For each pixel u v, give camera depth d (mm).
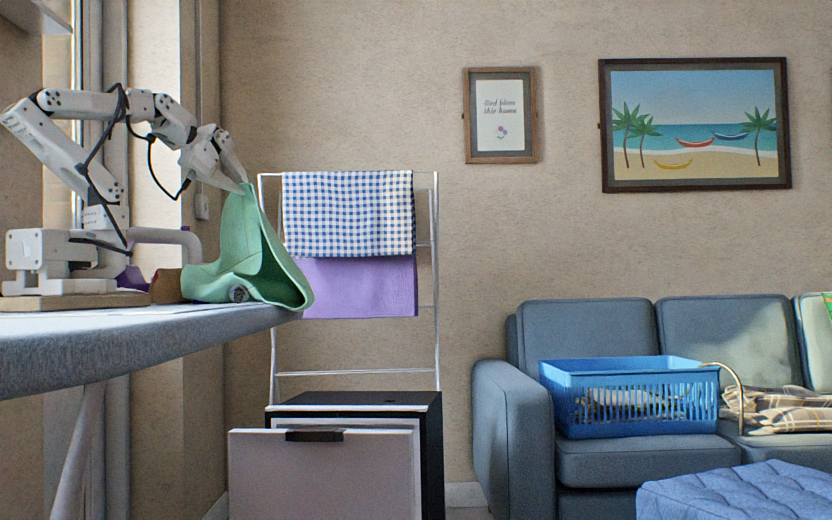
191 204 2428
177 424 2280
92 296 723
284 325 2851
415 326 2871
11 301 678
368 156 2891
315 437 1611
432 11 2926
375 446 1607
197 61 2522
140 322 426
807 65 2978
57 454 1960
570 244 2908
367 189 2375
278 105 2886
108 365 371
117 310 681
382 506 1599
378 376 2857
